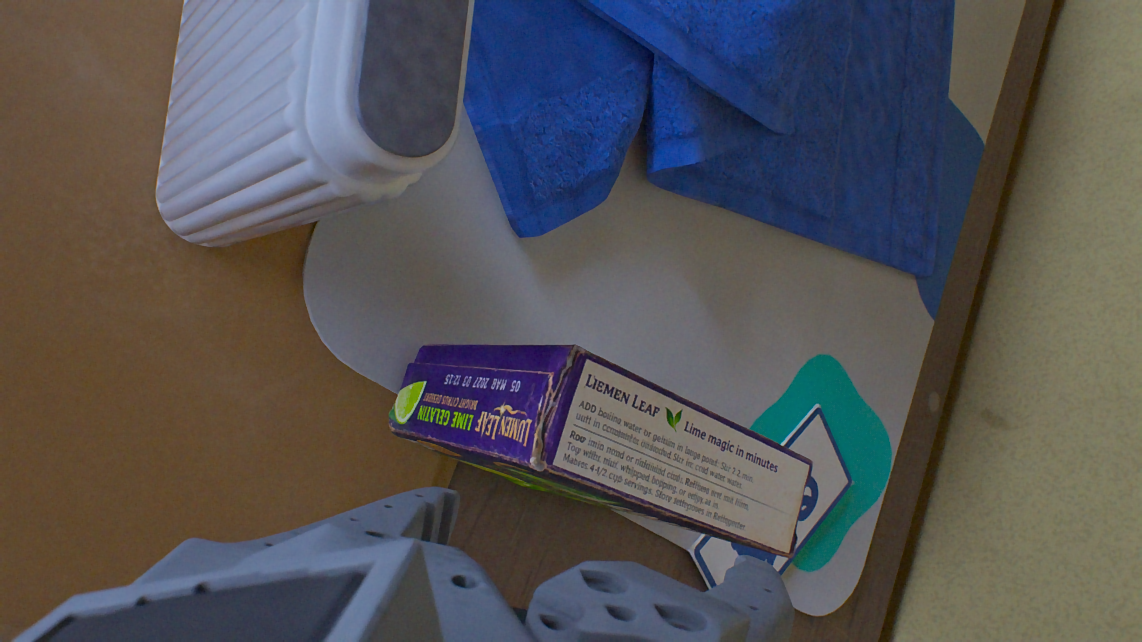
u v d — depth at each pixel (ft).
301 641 0.174
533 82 0.841
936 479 1.327
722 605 0.341
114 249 0.642
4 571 0.597
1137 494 1.111
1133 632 1.039
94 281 0.634
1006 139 1.447
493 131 0.816
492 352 0.671
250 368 0.700
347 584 0.200
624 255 0.928
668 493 0.640
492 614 0.282
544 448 0.578
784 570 1.067
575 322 0.888
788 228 1.073
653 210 0.954
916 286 1.262
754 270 1.052
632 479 0.620
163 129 0.663
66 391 0.622
